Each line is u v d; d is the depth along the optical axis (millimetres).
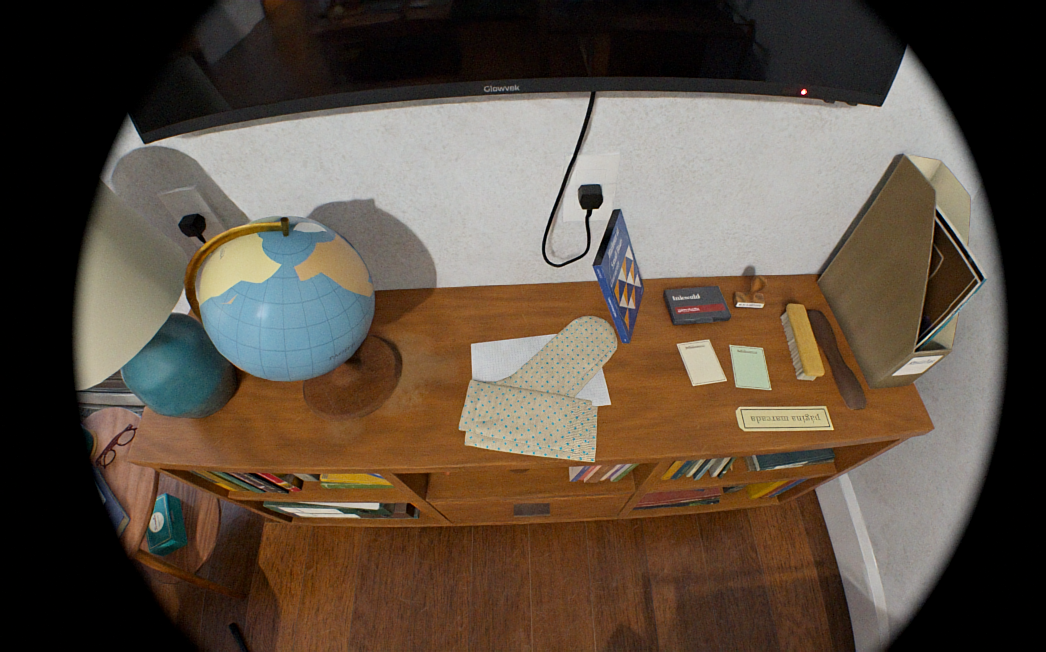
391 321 767
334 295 465
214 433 640
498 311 776
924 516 783
